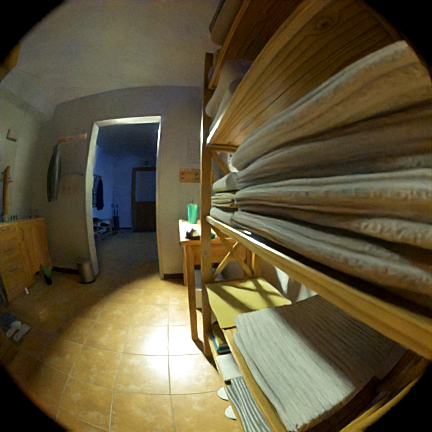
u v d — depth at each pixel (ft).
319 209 0.385
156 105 5.534
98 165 12.175
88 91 4.397
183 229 3.812
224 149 2.278
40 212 4.628
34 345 1.071
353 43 0.233
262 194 0.639
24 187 3.792
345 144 0.287
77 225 5.223
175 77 5.004
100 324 2.955
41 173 4.478
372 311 0.196
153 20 1.896
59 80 2.755
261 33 0.921
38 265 3.758
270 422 0.327
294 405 0.319
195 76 5.049
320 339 0.756
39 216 4.215
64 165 4.827
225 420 0.991
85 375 1.259
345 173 0.332
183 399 1.423
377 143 0.205
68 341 1.904
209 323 2.467
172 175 5.982
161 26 2.221
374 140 0.209
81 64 2.626
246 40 1.070
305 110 0.335
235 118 1.393
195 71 4.723
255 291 2.091
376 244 0.235
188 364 2.304
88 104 4.743
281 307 1.266
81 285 4.569
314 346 0.713
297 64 0.571
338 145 0.307
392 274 0.169
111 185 15.800
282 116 0.455
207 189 2.272
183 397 1.469
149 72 4.418
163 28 2.323
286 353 0.712
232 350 1.095
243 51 1.268
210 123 2.194
